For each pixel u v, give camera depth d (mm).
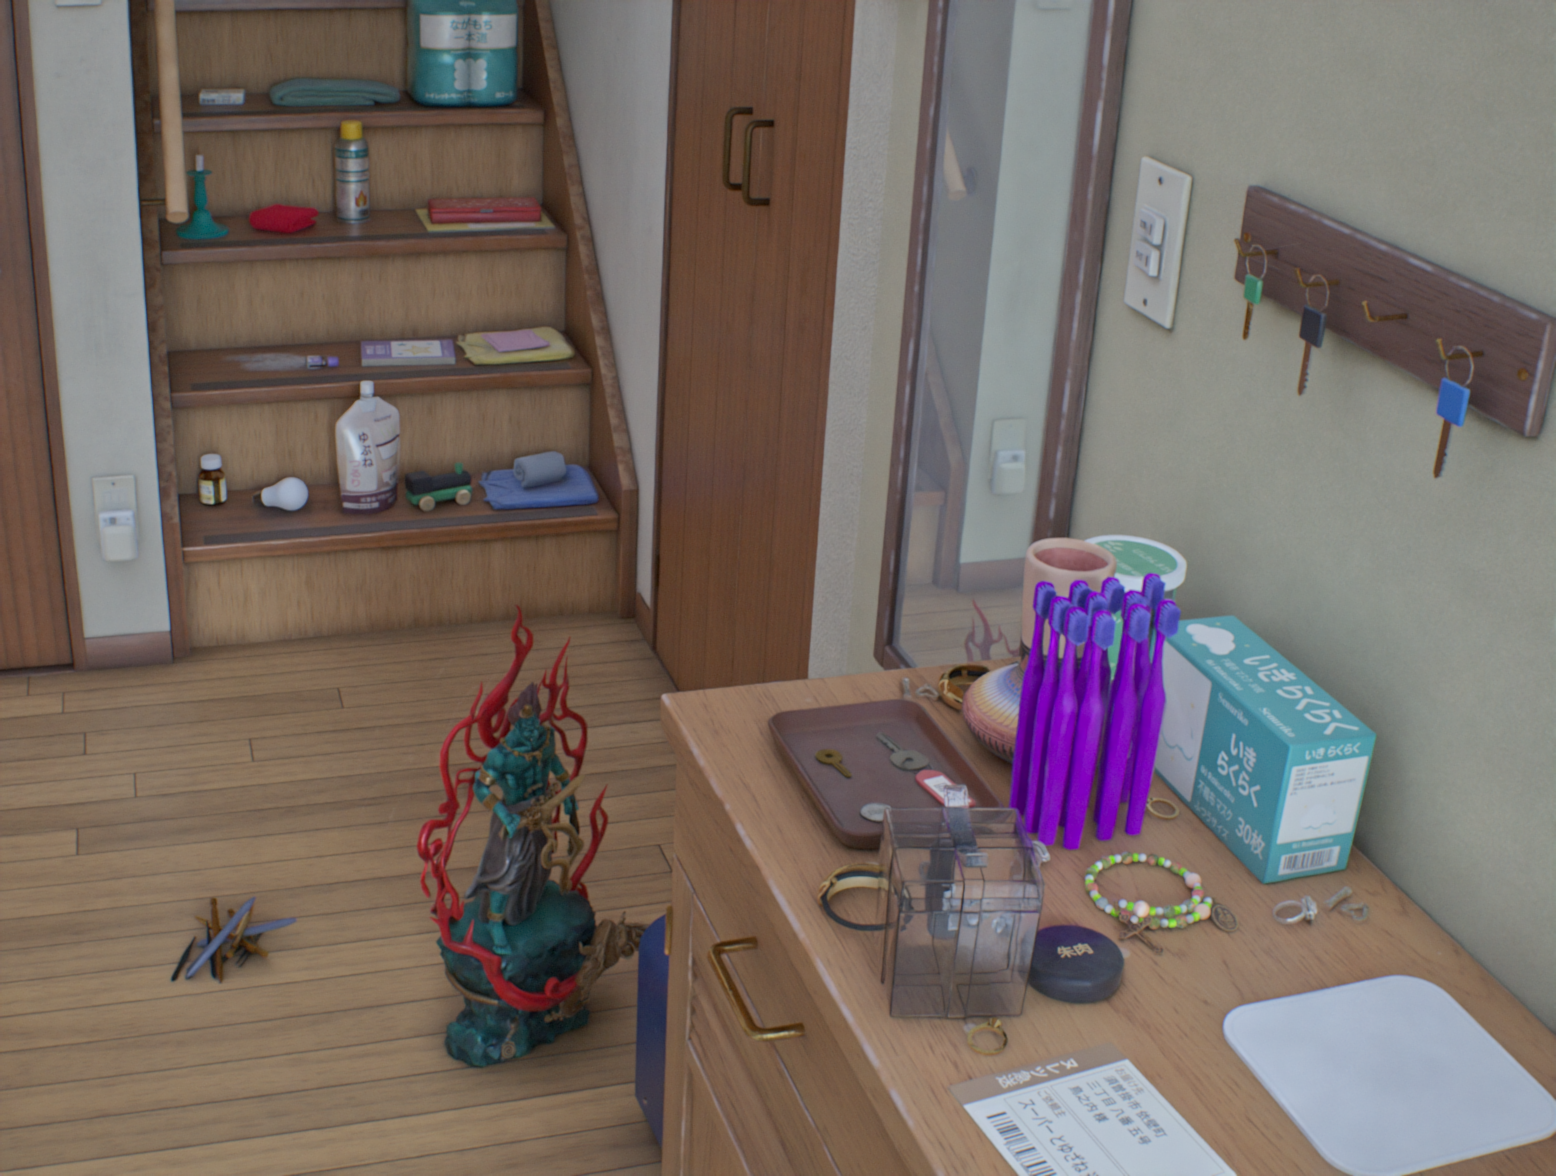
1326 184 1215
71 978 2411
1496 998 1087
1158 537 1471
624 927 2364
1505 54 1035
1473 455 1098
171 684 3170
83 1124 2156
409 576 3377
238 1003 2392
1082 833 1219
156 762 2931
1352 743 1165
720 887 1314
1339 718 1186
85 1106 2185
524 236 3638
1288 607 1303
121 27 2786
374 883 2667
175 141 3009
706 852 1342
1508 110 1038
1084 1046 1032
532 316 3734
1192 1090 1000
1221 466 1373
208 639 3303
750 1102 1301
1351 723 1180
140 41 3522
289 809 2832
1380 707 1208
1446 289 1089
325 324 3605
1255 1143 962
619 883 2707
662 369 3171
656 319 3205
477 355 3565
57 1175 2073
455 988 2278
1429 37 1098
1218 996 1080
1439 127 1098
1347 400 1216
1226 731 1221
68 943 2480
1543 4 1001
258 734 3034
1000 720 1294
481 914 2275
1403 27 1121
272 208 3624
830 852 1203
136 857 2683
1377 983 1092
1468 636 1116
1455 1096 997
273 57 3802
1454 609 1127
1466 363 1078
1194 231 1379
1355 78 1173
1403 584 1175
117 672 3197
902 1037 1032
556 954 2273
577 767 2386
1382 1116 980
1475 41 1059
